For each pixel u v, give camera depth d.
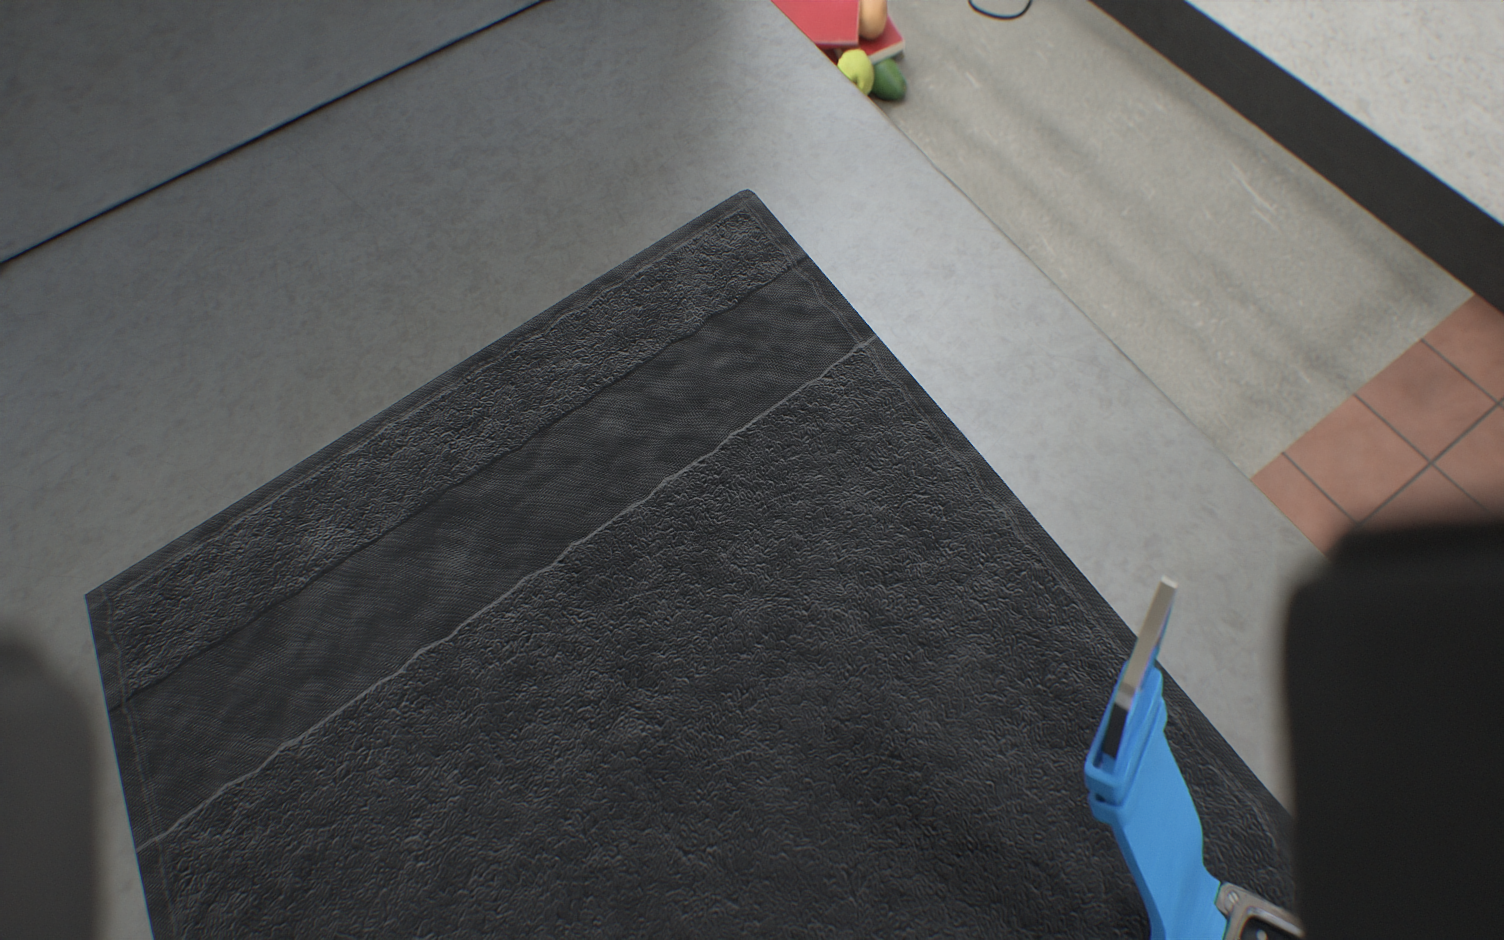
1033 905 0.246
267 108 0.441
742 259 0.373
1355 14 1.644
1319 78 1.737
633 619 0.297
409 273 0.391
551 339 0.360
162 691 0.297
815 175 0.402
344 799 0.275
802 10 1.930
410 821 0.270
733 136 0.419
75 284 0.404
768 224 0.382
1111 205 1.795
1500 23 1.459
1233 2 1.834
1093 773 0.191
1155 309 1.657
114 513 0.339
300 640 0.302
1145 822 0.201
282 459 0.346
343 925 0.257
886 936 0.245
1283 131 1.829
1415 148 1.631
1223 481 0.311
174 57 0.412
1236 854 0.248
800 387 0.339
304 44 0.436
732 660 0.287
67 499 0.344
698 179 0.406
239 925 0.259
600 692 0.285
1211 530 0.302
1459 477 1.441
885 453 0.321
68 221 0.419
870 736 0.272
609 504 0.320
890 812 0.261
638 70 0.449
